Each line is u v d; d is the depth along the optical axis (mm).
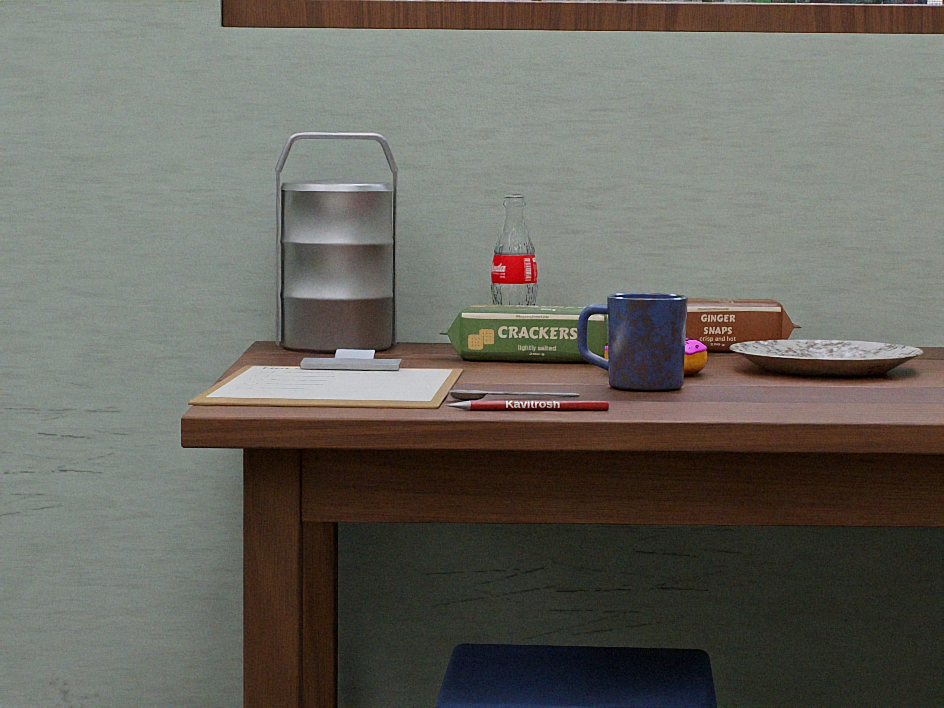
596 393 2195
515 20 2677
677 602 2725
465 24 2678
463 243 2682
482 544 2717
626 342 2208
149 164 2672
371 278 2551
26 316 2689
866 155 2674
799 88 2666
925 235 2684
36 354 2693
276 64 2661
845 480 2050
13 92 2663
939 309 2692
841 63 2664
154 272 2684
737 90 2666
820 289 2689
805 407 2097
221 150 2671
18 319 2689
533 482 2049
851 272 2688
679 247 2684
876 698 2737
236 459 2706
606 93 2666
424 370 2348
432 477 2048
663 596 2724
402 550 2717
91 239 2680
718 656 2731
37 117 2666
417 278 2686
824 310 2692
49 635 2726
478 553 2718
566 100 2667
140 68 2661
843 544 2719
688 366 2329
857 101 2668
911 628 2729
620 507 2052
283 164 2571
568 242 2683
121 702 2734
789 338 2695
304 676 2651
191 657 2729
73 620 2724
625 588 2723
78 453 2705
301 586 2073
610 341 2227
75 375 2696
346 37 2659
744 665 2733
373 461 2047
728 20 2678
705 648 2730
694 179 2676
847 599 2725
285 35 2658
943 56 2664
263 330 2691
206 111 2666
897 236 2684
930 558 2721
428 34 2659
